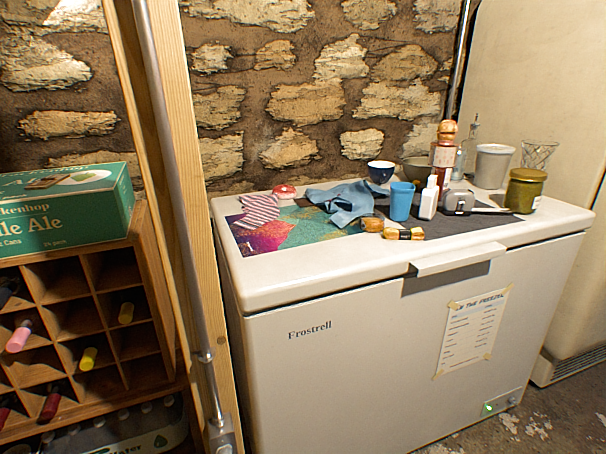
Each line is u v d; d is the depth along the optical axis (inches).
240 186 50.87
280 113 48.36
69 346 33.35
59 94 39.46
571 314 44.31
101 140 42.82
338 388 32.97
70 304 35.25
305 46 46.86
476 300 35.09
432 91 56.35
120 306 35.17
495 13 47.72
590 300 42.42
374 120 54.84
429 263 28.59
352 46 48.07
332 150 54.45
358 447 38.66
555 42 40.91
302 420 33.00
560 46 40.46
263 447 32.59
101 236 28.87
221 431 26.90
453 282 32.64
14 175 32.36
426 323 33.76
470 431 47.33
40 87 38.04
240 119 47.65
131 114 17.29
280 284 25.44
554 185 43.72
